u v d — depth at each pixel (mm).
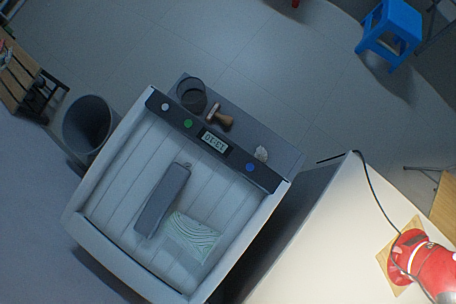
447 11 1777
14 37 1605
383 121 1582
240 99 1575
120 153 604
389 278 714
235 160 579
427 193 1526
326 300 724
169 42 1617
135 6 1655
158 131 614
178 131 610
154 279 539
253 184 590
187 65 1597
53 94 1435
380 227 757
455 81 1657
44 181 853
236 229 588
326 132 1562
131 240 576
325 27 1659
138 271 540
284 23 1652
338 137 1559
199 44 1617
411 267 627
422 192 1527
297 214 937
